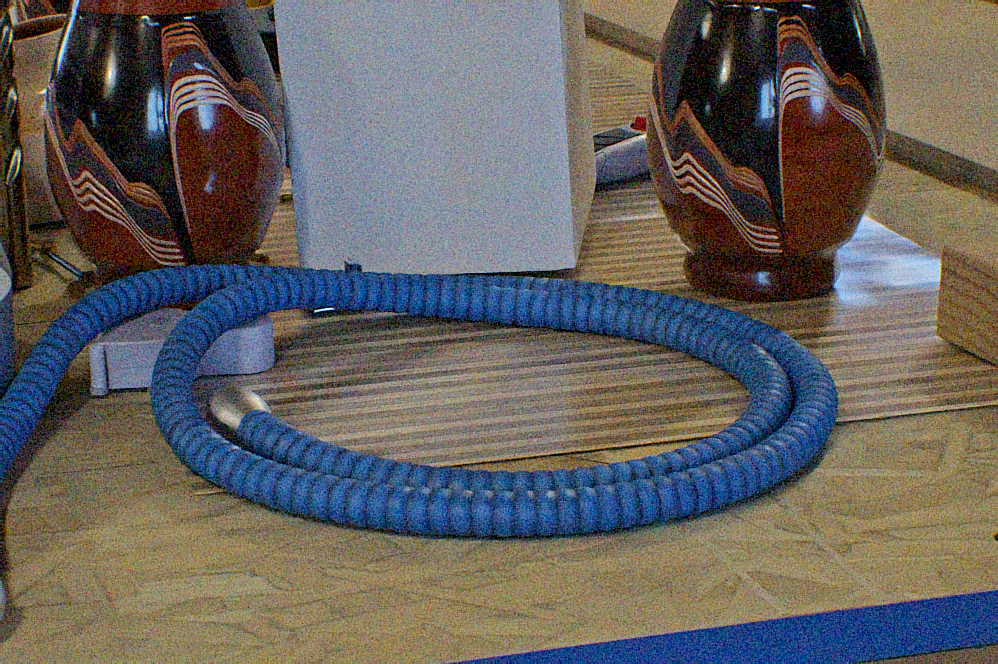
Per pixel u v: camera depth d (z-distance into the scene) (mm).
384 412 826
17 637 656
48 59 1067
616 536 718
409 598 676
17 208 978
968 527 720
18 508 749
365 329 921
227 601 676
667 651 653
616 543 712
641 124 1163
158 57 898
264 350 869
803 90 903
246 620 663
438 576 691
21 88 1060
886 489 751
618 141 1139
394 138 961
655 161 942
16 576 697
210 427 792
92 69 904
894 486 754
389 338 909
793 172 909
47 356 821
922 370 860
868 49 922
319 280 889
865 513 732
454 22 943
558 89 948
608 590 679
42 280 1002
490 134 954
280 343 905
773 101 902
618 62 1449
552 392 843
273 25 1441
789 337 856
